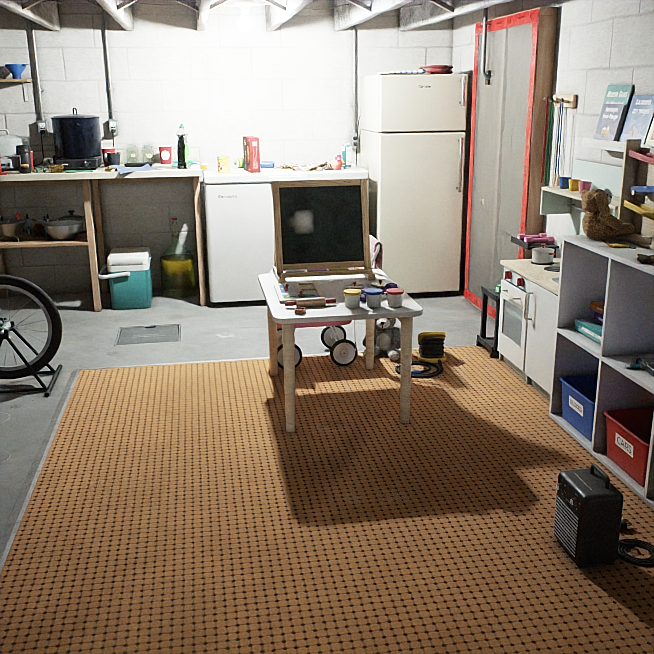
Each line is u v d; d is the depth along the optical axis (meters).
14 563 2.330
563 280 3.162
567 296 3.185
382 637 1.998
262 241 5.007
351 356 3.965
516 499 2.664
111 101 5.194
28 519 2.571
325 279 3.646
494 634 2.005
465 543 2.408
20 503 2.676
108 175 4.754
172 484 2.791
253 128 5.420
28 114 5.162
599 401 2.922
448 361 4.027
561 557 2.331
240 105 5.363
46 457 3.009
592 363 3.291
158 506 2.643
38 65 5.089
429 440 3.120
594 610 2.093
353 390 3.650
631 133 3.230
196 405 3.494
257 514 2.587
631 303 2.828
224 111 5.357
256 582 2.228
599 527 2.232
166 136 5.341
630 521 2.521
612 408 2.939
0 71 5.063
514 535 2.449
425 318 4.813
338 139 5.535
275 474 2.856
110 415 3.396
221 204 4.900
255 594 2.175
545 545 2.393
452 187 5.087
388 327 4.092
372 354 3.904
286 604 2.131
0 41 5.014
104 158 5.095
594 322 3.112
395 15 5.362
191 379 3.812
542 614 2.079
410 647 1.961
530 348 3.601
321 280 3.627
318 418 3.342
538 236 4.068
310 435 3.177
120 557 2.355
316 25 5.297
